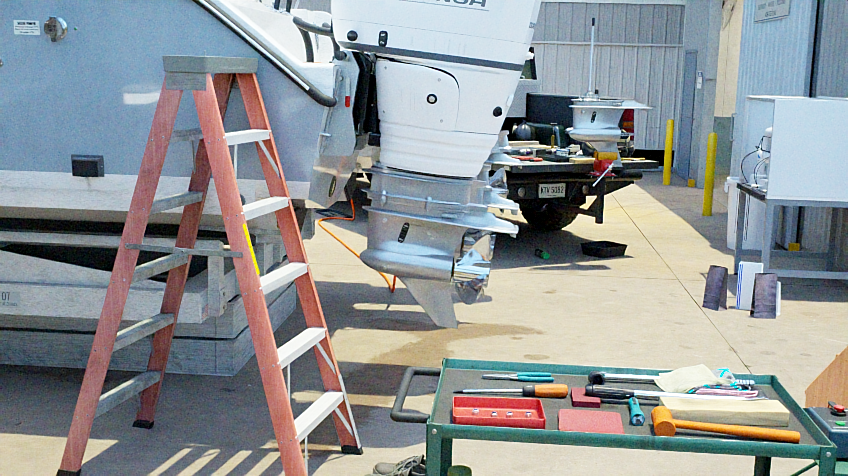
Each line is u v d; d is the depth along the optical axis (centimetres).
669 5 1705.0
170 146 444.6
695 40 1593.8
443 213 462.1
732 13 1580.0
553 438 231.8
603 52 1727.3
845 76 867.7
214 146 383.3
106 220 495.9
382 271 471.1
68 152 449.6
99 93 441.5
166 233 493.9
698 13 1585.5
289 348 405.8
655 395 258.9
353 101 445.0
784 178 765.2
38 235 504.5
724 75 1714.4
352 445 448.8
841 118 754.6
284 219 434.2
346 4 434.5
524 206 938.0
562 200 945.2
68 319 555.5
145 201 392.8
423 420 241.0
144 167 391.4
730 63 1710.4
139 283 498.5
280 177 428.5
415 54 430.1
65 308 499.2
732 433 237.1
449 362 286.6
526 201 938.2
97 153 448.5
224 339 553.3
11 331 559.7
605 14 1716.8
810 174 763.1
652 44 1713.8
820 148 759.4
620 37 1720.7
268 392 388.0
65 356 559.2
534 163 871.7
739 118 1212.5
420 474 405.5
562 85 1742.3
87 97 442.5
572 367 283.6
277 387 386.9
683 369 277.3
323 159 461.6
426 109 438.4
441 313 474.8
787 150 761.6
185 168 446.5
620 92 1734.5
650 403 261.4
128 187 451.6
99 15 433.4
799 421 250.9
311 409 418.9
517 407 252.1
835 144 758.0
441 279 467.8
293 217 430.6
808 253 862.4
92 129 445.9
